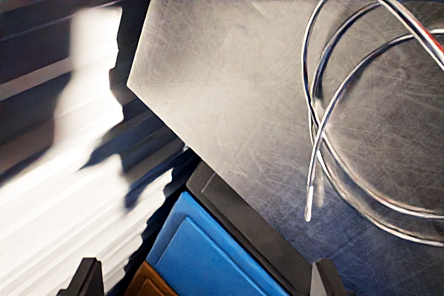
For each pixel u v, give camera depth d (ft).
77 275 0.522
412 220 0.997
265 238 2.791
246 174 1.282
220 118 1.240
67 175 1.868
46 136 1.425
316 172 1.110
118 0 1.234
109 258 3.706
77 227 2.263
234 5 1.028
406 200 0.982
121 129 1.933
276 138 1.141
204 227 3.241
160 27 1.221
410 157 0.927
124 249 3.988
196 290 3.722
